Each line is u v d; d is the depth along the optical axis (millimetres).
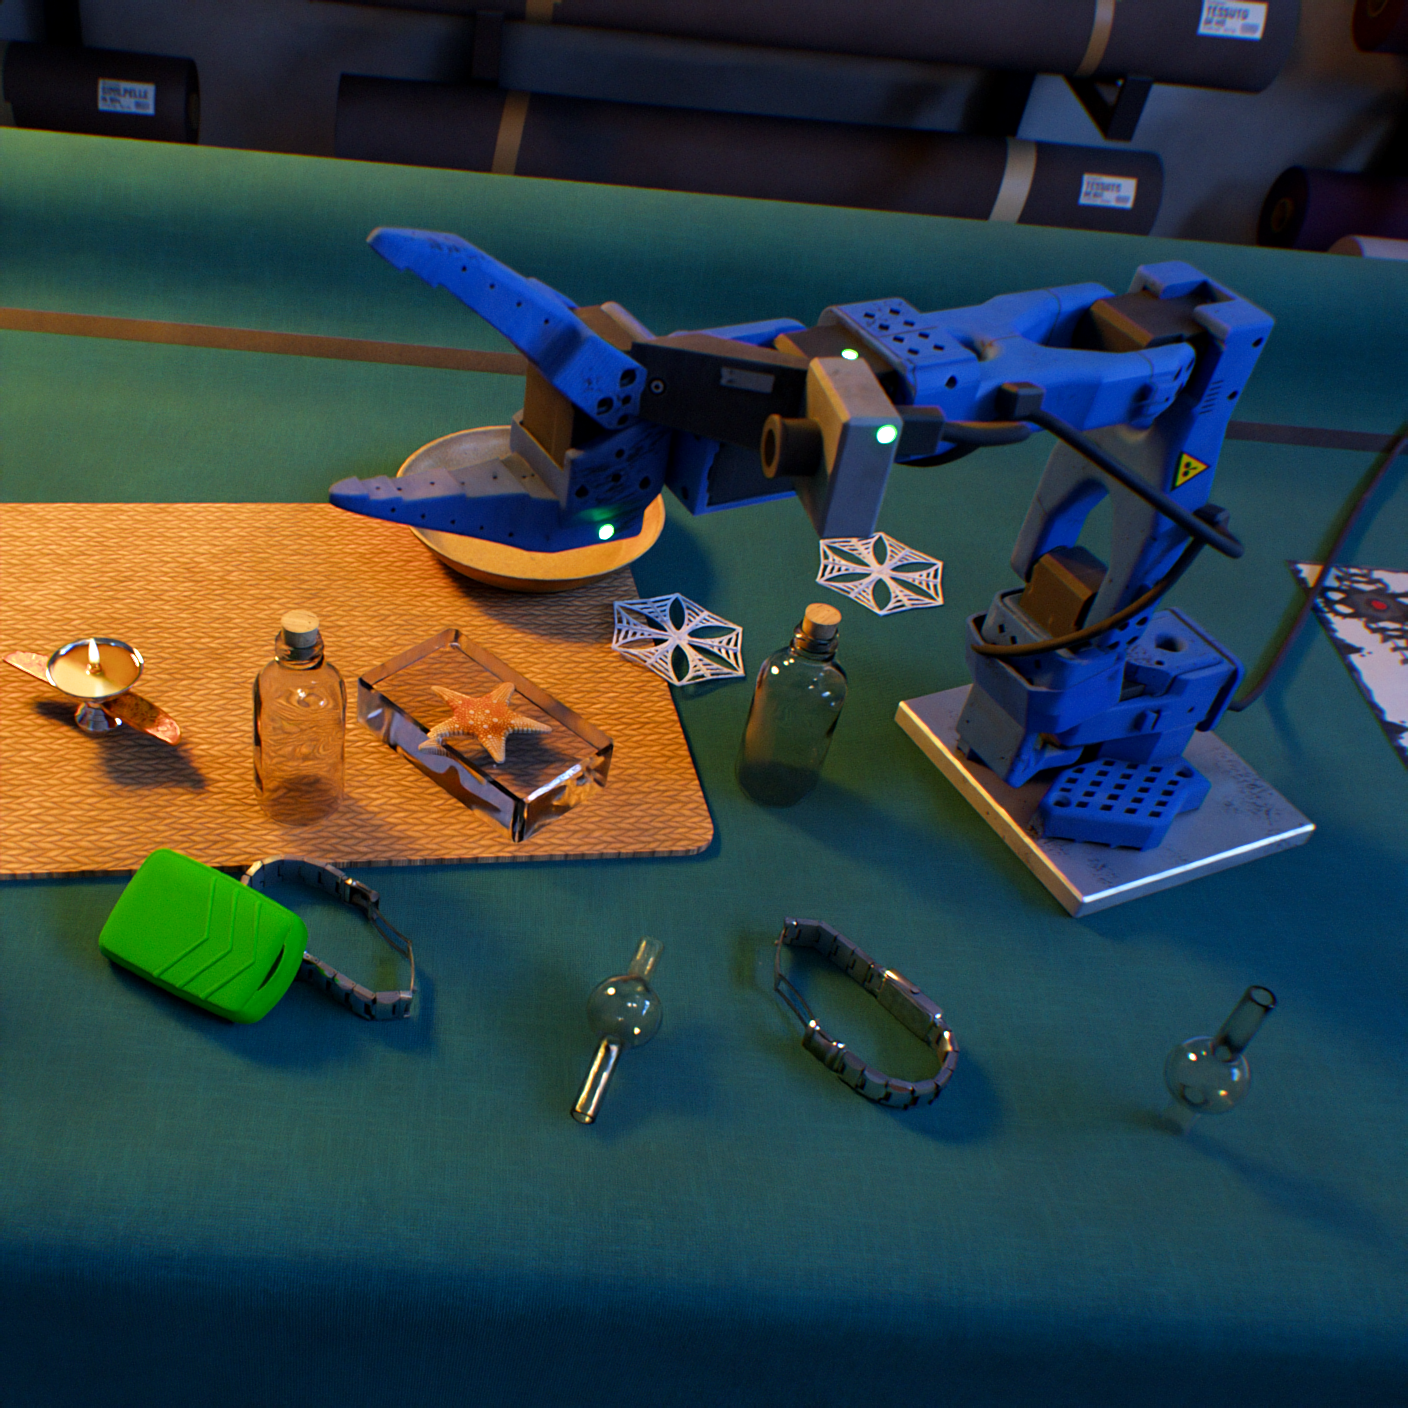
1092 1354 548
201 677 744
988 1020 638
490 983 630
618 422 446
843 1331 542
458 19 2654
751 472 461
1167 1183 585
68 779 687
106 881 651
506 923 654
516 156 2574
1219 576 890
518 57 2694
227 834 671
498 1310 537
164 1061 588
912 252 975
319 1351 564
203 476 876
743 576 850
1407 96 2323
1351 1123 615
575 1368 569
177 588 793
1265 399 994
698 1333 544
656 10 2179
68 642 755
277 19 2661
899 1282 542
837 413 395
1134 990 657
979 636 663
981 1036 631
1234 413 991
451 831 684
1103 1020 643
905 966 655
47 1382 588
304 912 648
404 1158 561
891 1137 591
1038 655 637
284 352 958
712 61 2691
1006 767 676
